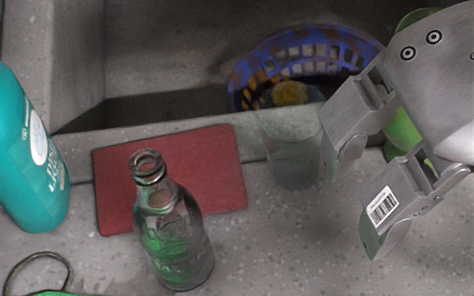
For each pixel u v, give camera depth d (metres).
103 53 1.240
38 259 0.796
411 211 0.425
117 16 1.295
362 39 1.113
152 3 1.303
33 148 0.720
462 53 0.411
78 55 1.067
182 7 1.293
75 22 1.075
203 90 1.205
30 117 0.719
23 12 0.964
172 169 0.824
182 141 0.840
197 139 0.840
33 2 0.971
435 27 0.423
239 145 0.842
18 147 0.692
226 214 0.802
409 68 0.420
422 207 0.426
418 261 0.759
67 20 1.031
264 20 1.264
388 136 0.751
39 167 0.736
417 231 0.774
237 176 0.813
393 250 0.766
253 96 1.135
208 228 0.796
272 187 0.813
